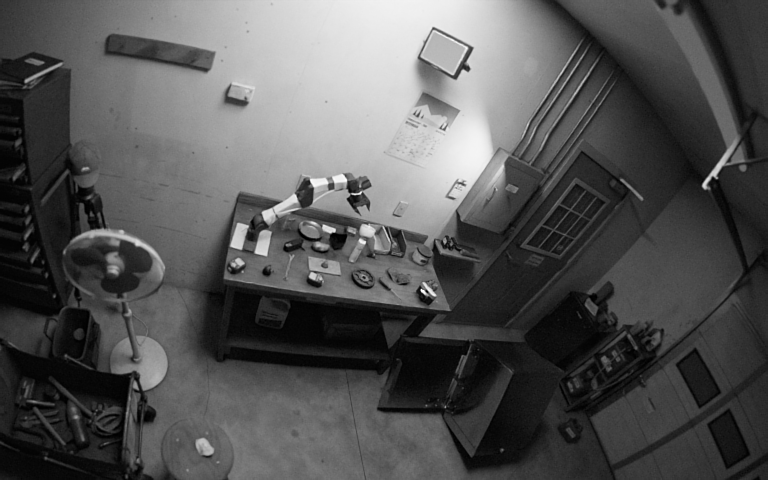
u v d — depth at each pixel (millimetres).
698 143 1672
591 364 3326
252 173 1808
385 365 2467
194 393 1799
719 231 2249
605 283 3245
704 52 571
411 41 1466
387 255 2164
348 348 2328
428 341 2233
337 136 1769
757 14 294
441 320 3266
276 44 1348
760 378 1564
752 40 386
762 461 1246
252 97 1506
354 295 1784
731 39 471
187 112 1460
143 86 1287
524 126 1930
